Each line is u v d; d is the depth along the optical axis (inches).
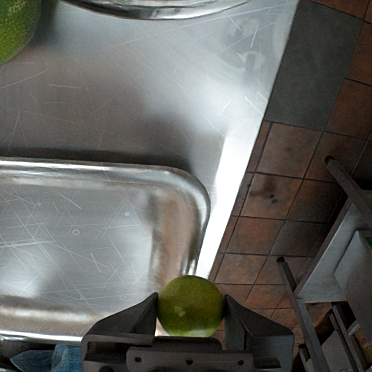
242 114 7.68
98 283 10.39
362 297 41.55
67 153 7.76
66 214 8.72
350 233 44.92
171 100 7.31
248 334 5.78
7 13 4.25
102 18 6.14
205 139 7.95
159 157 8.10
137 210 8.89
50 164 6.90
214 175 8.55
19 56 6.32
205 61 6.89
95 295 10.72
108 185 8.32
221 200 9.03
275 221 54.88
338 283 51.58
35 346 12.48
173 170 7.36
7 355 12.89
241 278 62.26
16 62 6.38
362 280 41.97
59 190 8.28
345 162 49.60
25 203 8.38
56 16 5.99
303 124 45.11
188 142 7.95
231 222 53.85
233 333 6.96
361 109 44.55
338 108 44.18
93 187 8.34
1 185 7.99
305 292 51.62
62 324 11.00
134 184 8.36
